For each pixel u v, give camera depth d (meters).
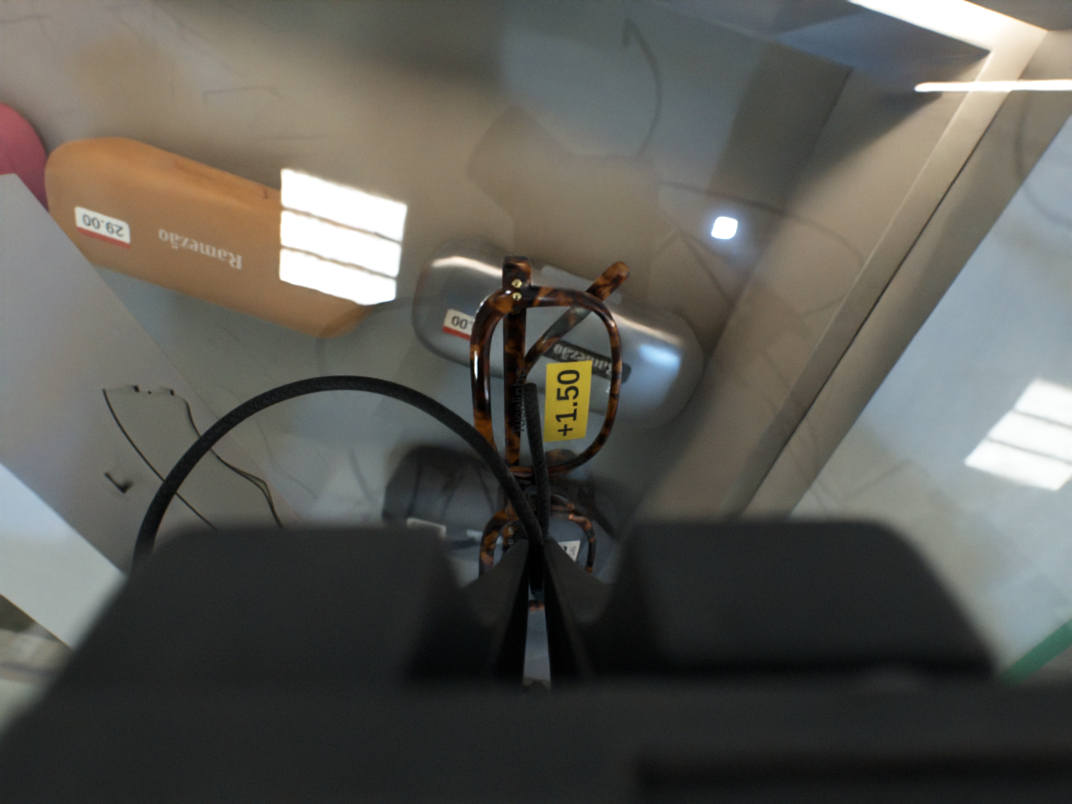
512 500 0.126
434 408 0.126
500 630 0.071
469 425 0.126
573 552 0.173
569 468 0.152
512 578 0.098
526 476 0.151
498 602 0.082
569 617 0.076
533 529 0.128
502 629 0.072
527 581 0.126
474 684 0.052
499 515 0.160
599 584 0.093
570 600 0.083
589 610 0.076
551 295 0.127
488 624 0.062
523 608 0.113
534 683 0.158
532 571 0.135
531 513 0.128
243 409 0.134
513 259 0.129
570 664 0.071
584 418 0.141
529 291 0.126
